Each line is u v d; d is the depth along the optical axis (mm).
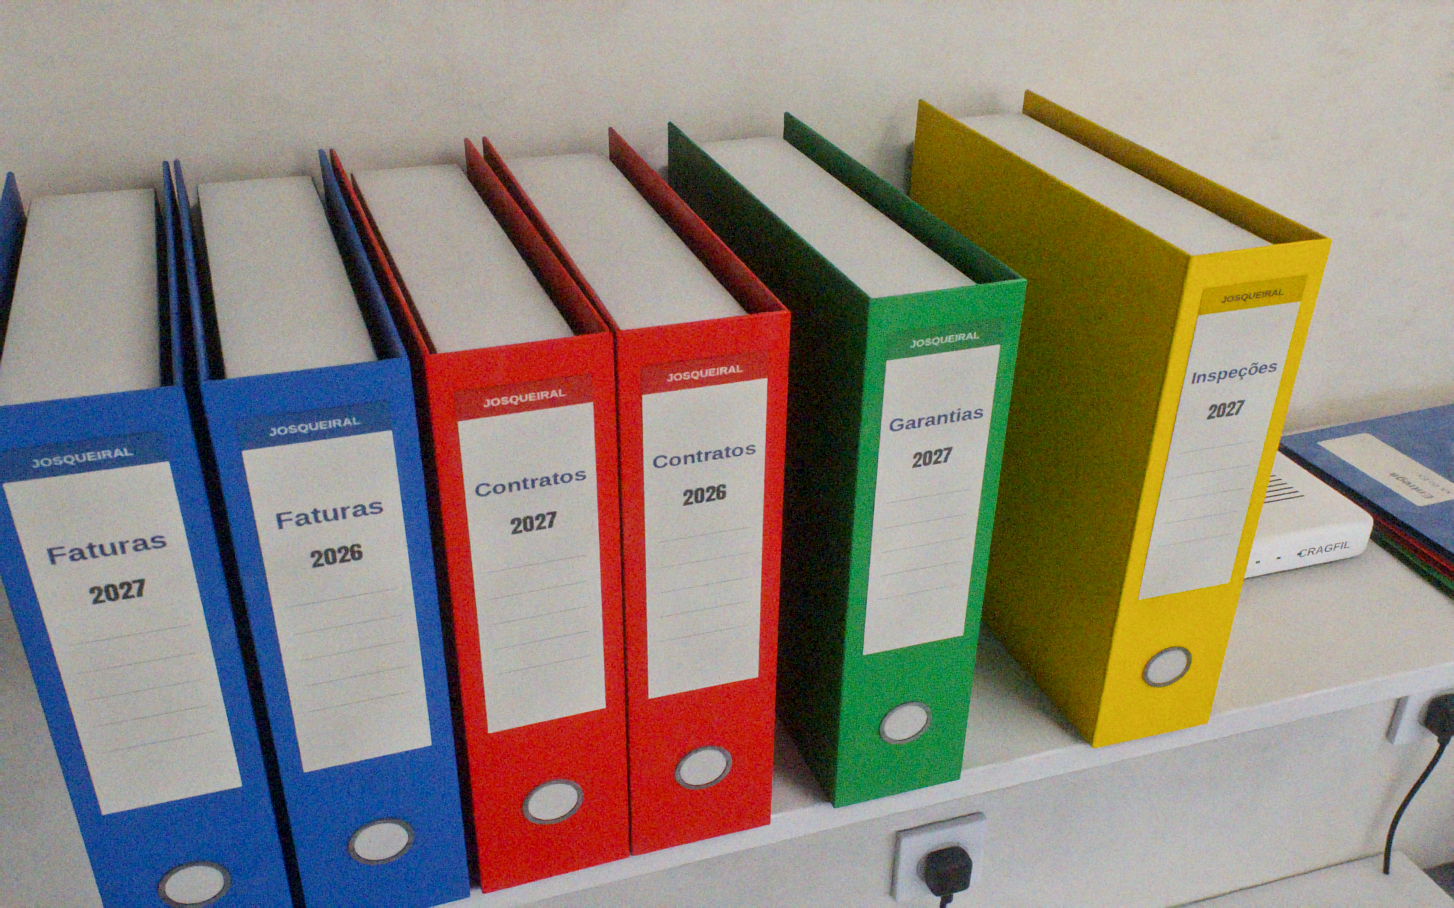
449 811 683
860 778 767
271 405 547
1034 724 837
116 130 761
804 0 846
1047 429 804
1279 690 868
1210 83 969
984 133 865
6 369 568
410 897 703
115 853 632
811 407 698
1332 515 981
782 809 773
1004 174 803
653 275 664
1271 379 712
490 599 626
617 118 845
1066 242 754
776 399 621
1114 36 926
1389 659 897
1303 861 1502
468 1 784
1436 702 1395
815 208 746
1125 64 939
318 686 621
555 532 619
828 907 1290
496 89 813
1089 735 819
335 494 575
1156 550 750
